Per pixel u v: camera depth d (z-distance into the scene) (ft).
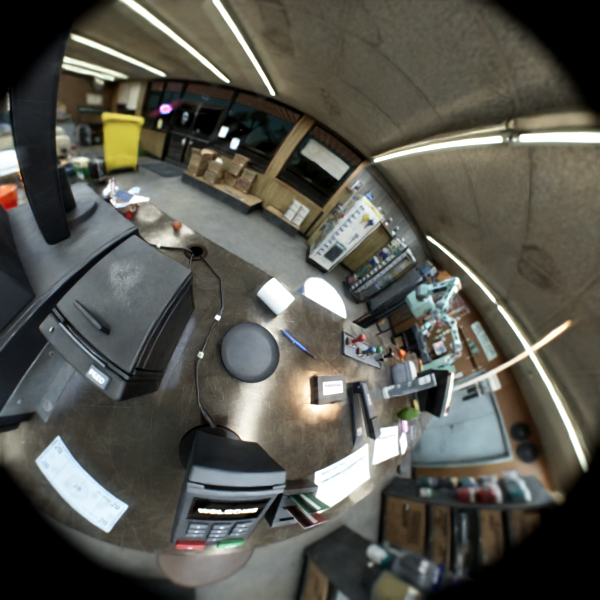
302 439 0.568
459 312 5.901
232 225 6.774
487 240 1.755
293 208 9.006
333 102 2.566
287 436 0.551
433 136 1.177
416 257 10.616
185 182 6.405
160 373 0.371
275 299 1.056
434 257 9.630
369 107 1.893
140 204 0.771
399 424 0.997
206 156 5.617
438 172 2.284
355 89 1.353
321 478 0.335
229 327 0.871
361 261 12.313
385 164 5.239
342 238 7.469
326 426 0.710
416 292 3.076
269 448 0.442
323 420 0.742
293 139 6.155
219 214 6.666
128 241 0.321
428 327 2.046
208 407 0.465
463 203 2.124
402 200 7.615
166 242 0.861
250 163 7.672
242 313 1.003
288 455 0.442
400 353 2.242
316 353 1.169
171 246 0.861
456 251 4.708
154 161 5.388
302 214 9.226
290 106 4.267
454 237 4.159
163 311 0.348
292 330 1.186
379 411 1.038
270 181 8.549
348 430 0.740
